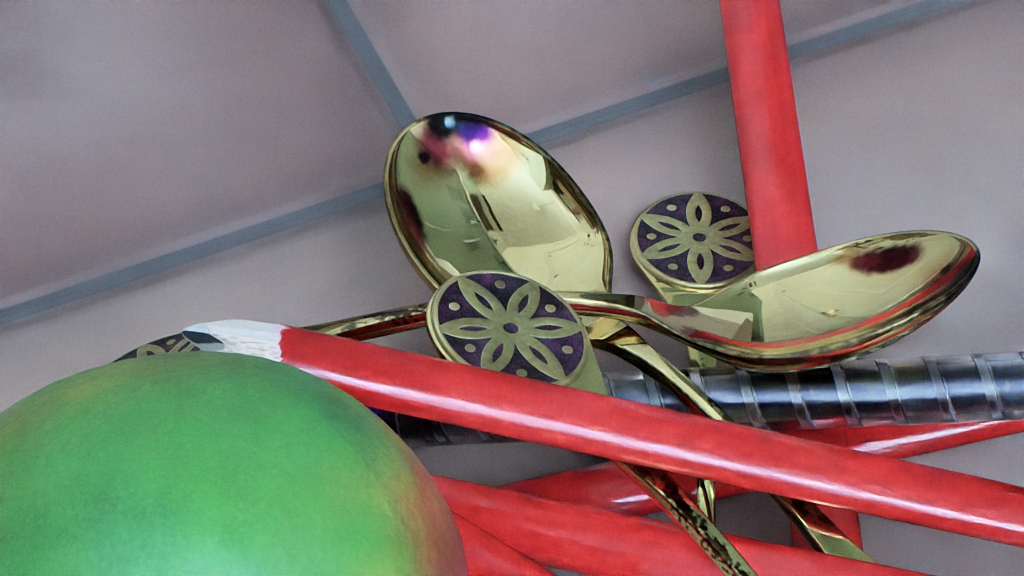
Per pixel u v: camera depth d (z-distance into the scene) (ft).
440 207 1.203
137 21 1.379
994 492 1.083
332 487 0.878
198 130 1.329
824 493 1.068
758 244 1.202
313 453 0.885
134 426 0.884
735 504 1.175
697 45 1.348
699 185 1.291
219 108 1.338
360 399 1.040
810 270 1.173
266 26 1.372
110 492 0.860
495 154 1.213
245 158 1.316
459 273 1.189
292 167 1.311
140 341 1.249
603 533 1.089
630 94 1.330
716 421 1.072
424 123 1.205
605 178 1.296
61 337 1.252
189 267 1.275
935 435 1.170
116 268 1.277
